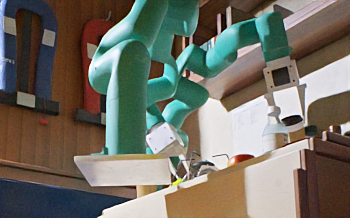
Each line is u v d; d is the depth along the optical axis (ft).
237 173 3.500
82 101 7.461
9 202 6.311
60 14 7.548
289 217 3.078
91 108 7.286
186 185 4.093
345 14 5.389
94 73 4.248
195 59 5.833
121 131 3.862
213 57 5.668
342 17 5.441
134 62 3.970
